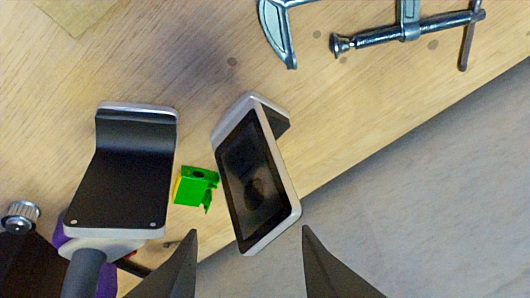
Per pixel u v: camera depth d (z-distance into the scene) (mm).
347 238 440
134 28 315
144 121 357
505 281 313
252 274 512
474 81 398
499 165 365
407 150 447
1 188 422
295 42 342
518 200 338
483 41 365
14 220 426
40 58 323
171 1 304
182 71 348
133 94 359
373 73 376
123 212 293
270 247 515
